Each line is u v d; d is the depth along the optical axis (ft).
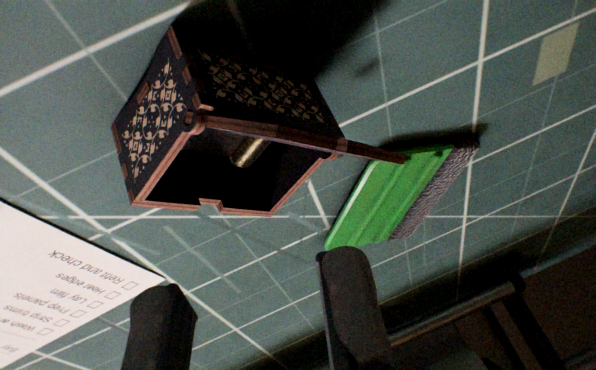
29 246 0.831
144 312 0.456
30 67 0.588
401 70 0.825
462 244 1.561
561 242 1.930
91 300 1.032
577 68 1.010
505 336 9.536
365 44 0.751
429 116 0.957
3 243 0.802
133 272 1.006
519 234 1.678
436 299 1.927
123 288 1.040
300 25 0.681
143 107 0.638
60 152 0.704
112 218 0.858
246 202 0.746
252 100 0.609
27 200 0.754
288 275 1.288
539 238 1.790
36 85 0.609
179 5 0.595
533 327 1.769
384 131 0.942
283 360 1.839
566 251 2.059
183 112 0.569
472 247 1.614
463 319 10.254
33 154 0.690
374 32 0.739
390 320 1.929
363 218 1.122
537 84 1.004
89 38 0.587
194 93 0.557
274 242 1.126
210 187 0.721
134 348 0.435
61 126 0.670
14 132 0.650
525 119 1.095
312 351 1.881
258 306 1.374
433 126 0.988
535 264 2.040
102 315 1.106
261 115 0.599
